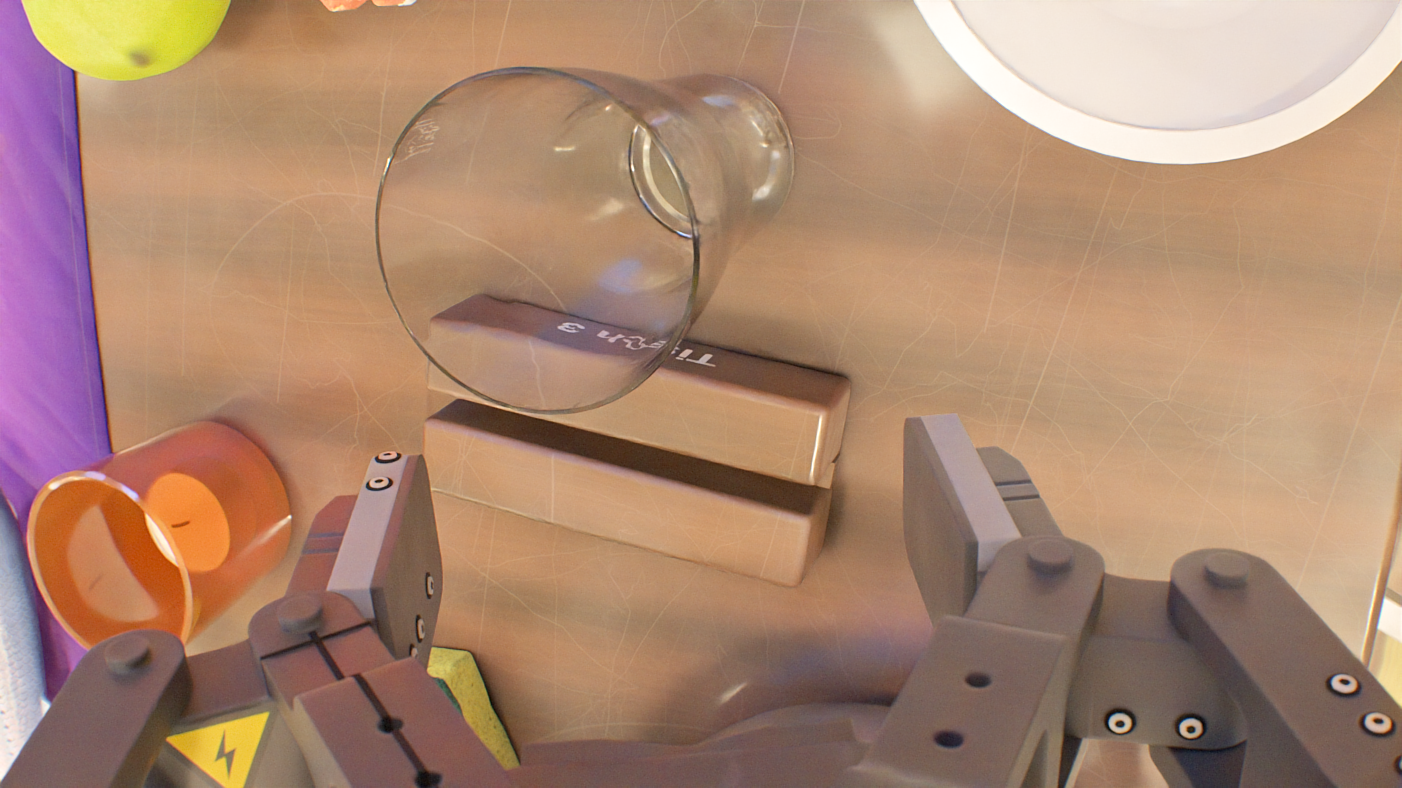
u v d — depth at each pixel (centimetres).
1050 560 14.6
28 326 49.0
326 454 46.3
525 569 45.0
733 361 39.4
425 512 18.5
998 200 36.7
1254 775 12.6
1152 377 36.7
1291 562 36.9
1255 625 13.4
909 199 37.5
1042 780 12.9
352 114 42.1
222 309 45.9
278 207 44.0
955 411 38.8
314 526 17.6
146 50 38.1
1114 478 37.9
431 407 44.3
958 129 36.5
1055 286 36.9
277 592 48.8
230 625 50.1
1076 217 36.1
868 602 41.4
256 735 14.3
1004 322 37.6
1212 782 14.1
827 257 38.7
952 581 16.4
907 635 41.3
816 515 38.7
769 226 39.0
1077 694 14.7
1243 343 35.6
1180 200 35.1
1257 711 12.5
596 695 45.6
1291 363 35.4
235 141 43.8
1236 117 29.8
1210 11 32.0
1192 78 30.6
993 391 38.3
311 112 42.6
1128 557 38.4
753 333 40.1
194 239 45.5
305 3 41.5
